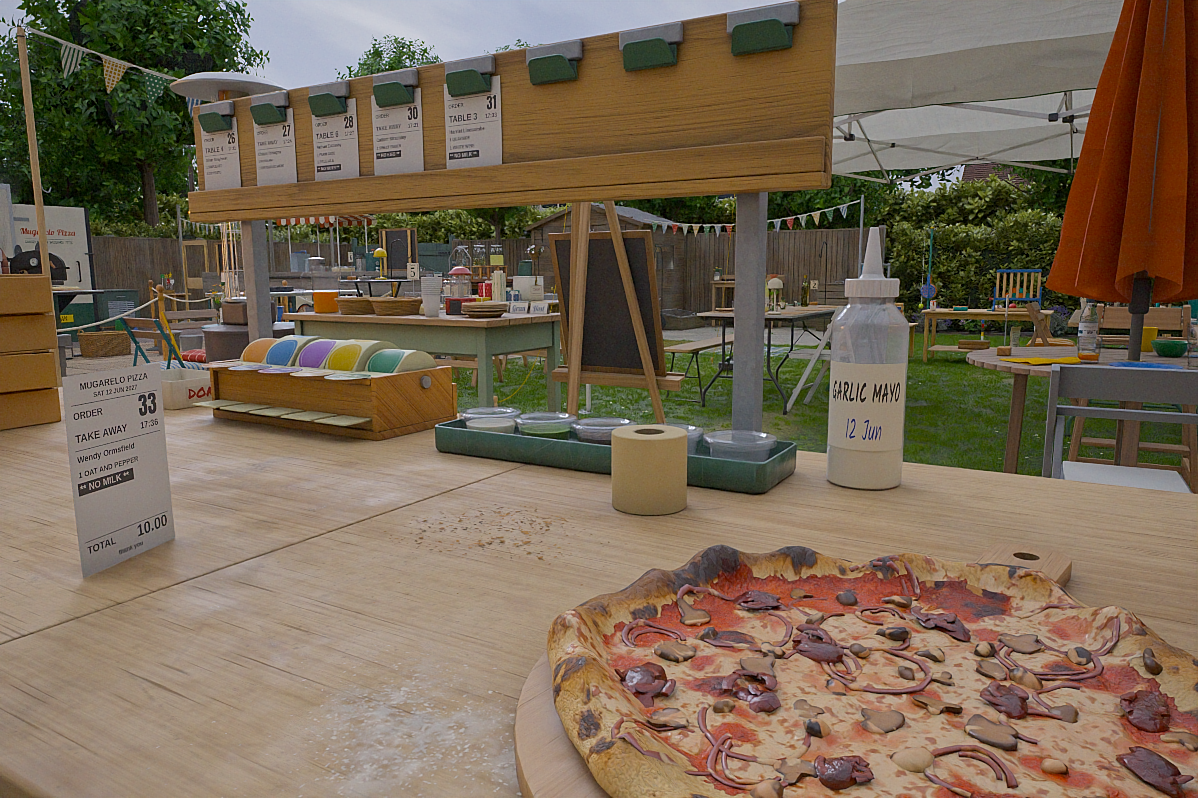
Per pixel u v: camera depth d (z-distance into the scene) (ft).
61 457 2.766
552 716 1.067
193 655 1.328
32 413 3.336
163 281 57.216
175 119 60.906
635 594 1.333
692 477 2.338
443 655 1.324
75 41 58.265
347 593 1.581
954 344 37.866
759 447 2.562
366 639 1.383
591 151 2.767
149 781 0.999
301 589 1.602
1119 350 10.871
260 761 1.039
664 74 2.596
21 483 2.425
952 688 1.092
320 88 3.343
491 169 2.921
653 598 1.332
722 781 0.894
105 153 57.974
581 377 11.060
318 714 1.149
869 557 1.765
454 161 3.067
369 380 2.982
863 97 16.185
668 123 2.611
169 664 1.298
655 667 1.134
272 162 3.584
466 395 23.541
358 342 3.289
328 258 69.250
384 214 95.200
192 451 2.848
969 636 1.250
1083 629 1.248
